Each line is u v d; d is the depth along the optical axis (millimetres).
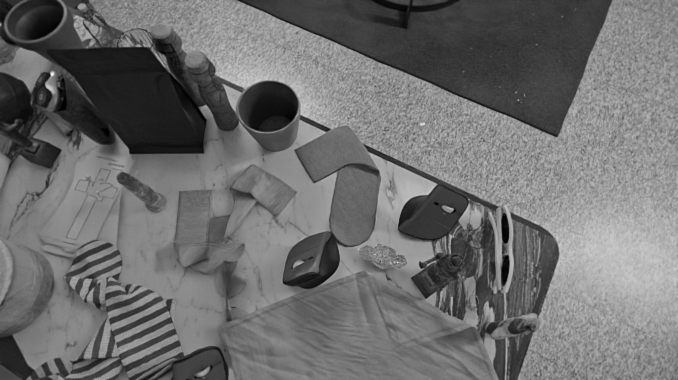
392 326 628
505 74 1674
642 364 1280
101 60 559
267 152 743
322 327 631
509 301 641
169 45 630
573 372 1275
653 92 1635
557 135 1568
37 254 660
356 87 1672
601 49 1716
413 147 1568
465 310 637
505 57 1704
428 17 1790
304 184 719
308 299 646
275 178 720
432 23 1777
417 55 1717
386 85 1673
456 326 616
